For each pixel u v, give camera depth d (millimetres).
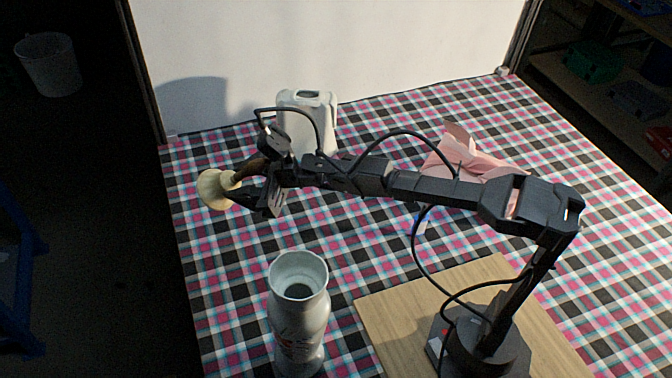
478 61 1636
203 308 1010
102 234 2193
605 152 2780
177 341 1858
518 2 1515
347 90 1506
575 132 1492
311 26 1299
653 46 3239
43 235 2172
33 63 2677
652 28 2163
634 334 1020
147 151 2589
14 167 2456
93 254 2115
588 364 968
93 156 2541
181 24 1163
